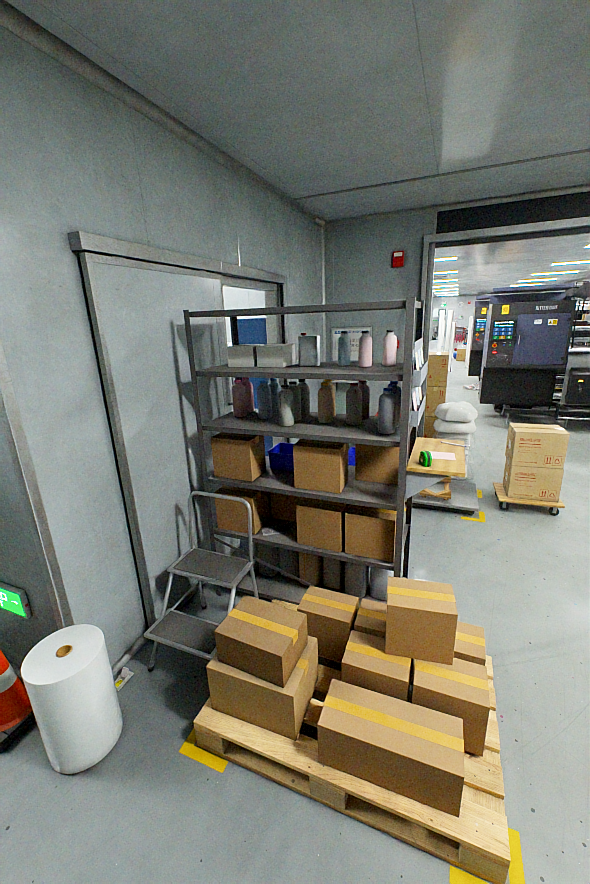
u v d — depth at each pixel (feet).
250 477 7.449
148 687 6.408
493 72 5.913
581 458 15.427
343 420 7.327
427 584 5.430
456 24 4.899
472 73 5.916
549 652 6.767
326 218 14.182
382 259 14.276
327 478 6.812
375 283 14.608
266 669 4.977
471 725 4.720
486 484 13.439
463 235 12.830
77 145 5.377
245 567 6.895
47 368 5.231
